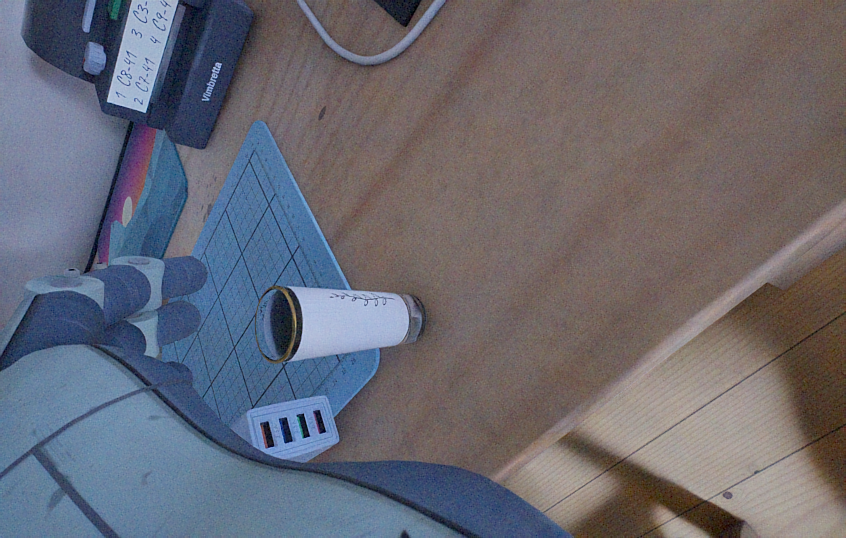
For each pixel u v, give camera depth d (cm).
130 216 53.0
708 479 74.2
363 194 23.4
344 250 24.2
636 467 81.8
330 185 25.5
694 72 13.1
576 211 15.3
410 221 20.9
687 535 75.7
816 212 11.0
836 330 64.7
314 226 25.8
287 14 30.3
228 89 36.3
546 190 16.2
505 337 16.9
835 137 10.9
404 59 21.9
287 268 27.6
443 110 19.9
